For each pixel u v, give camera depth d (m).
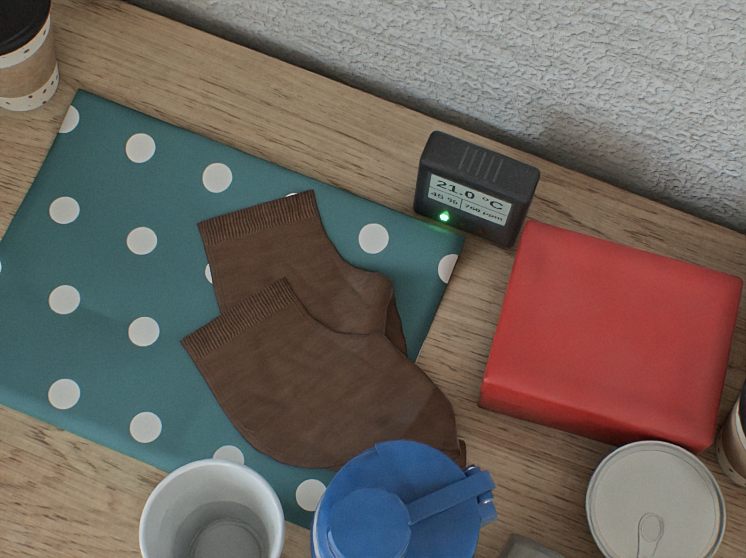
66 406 0.853
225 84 0.940
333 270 0.890
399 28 0.879
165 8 0.983
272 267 0.890
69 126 0.916
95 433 0.848
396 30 0.882
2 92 0.889
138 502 0.834
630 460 0.799
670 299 0.826
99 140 0.914
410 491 0.580
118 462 0.842
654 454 0.801
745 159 0.860
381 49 0.914
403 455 0.584
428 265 0.892
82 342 0.868
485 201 0.845
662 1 0.741
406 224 0.897
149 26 0.954
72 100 0.931
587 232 0.913
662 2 0.742
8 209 0.900
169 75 0.941
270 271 0.889
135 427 0.850
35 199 0.902
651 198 0.959
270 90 0.940
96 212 0.901
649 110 0.851
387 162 0.925
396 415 0.845
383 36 0.896
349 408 0.853
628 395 0.803
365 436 0.841
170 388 0.860
